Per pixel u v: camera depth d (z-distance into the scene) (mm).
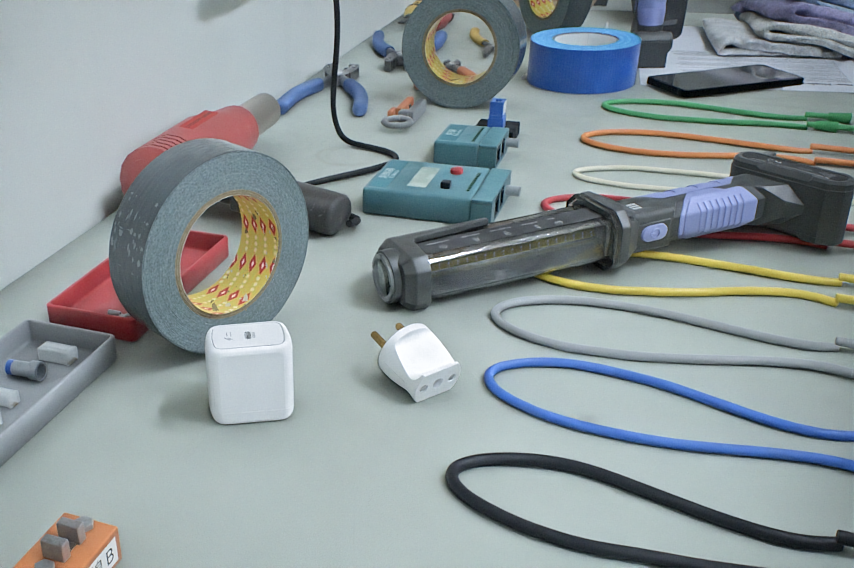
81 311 651
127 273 574
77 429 558
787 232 730
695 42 1318
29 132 737
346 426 550
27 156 739
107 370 616
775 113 1027
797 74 1156
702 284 686
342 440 538
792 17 1212
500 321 641
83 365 589
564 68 1116
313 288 706
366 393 579
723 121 997
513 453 510
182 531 476
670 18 1313
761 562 441
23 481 517
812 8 1209
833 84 1112
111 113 837
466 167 849
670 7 1305
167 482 511
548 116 1051
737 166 747
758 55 1233
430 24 1060
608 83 1114
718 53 1243
